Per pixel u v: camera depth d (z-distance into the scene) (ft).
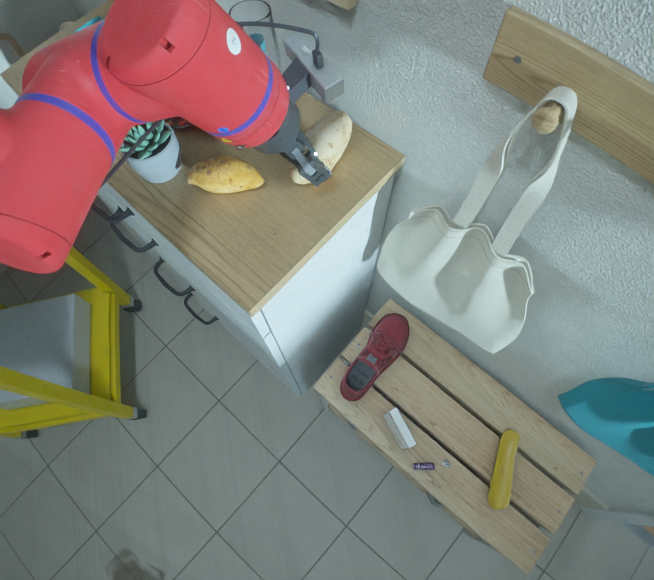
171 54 0.889
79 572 3.844
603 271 1.734
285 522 4.096
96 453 4.360
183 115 1.145
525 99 1.363
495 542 2.741
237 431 4.471
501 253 1.846
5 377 2.437
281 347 2.627
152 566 3.899
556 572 3.830
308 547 3.998
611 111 1.170
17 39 3.638
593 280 1.817
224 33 0.985
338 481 4.258
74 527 4.034
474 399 3.159
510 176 1.744
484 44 1.374
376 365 3.002
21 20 3.538
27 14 3.548
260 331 2.134
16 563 3.831
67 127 0.997
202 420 4.519
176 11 0.860
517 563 2.677
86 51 1.014
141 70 0.905
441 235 1.991
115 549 3.958
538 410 3.222
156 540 4.008
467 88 1.569
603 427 2.135
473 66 1.474
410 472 2.950
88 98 1.047
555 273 1.974
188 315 5.025
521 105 1.453
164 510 4.133
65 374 3.673
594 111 1.212
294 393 4.313
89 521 4.070
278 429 4.478
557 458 2.963
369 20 1.643
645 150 1.174
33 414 3.833
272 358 2.842
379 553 3.968
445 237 1.974
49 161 0.955
